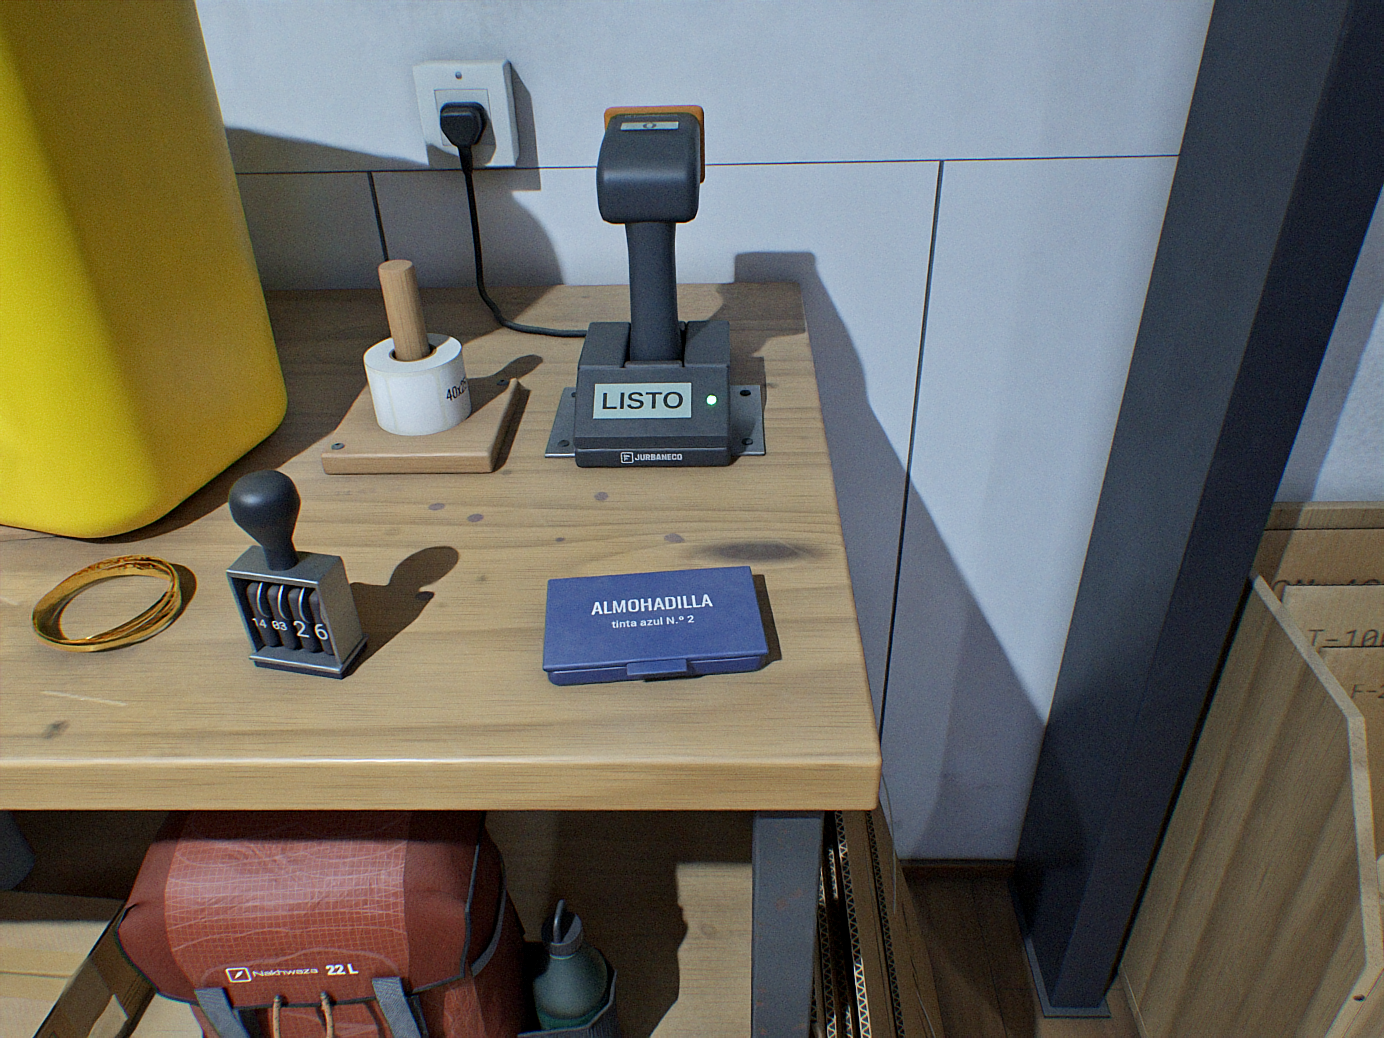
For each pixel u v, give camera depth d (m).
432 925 0.714
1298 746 0.856
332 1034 0.726
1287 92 0.702
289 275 0.952
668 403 0.649
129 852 1.218
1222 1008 0.993
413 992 0.739
